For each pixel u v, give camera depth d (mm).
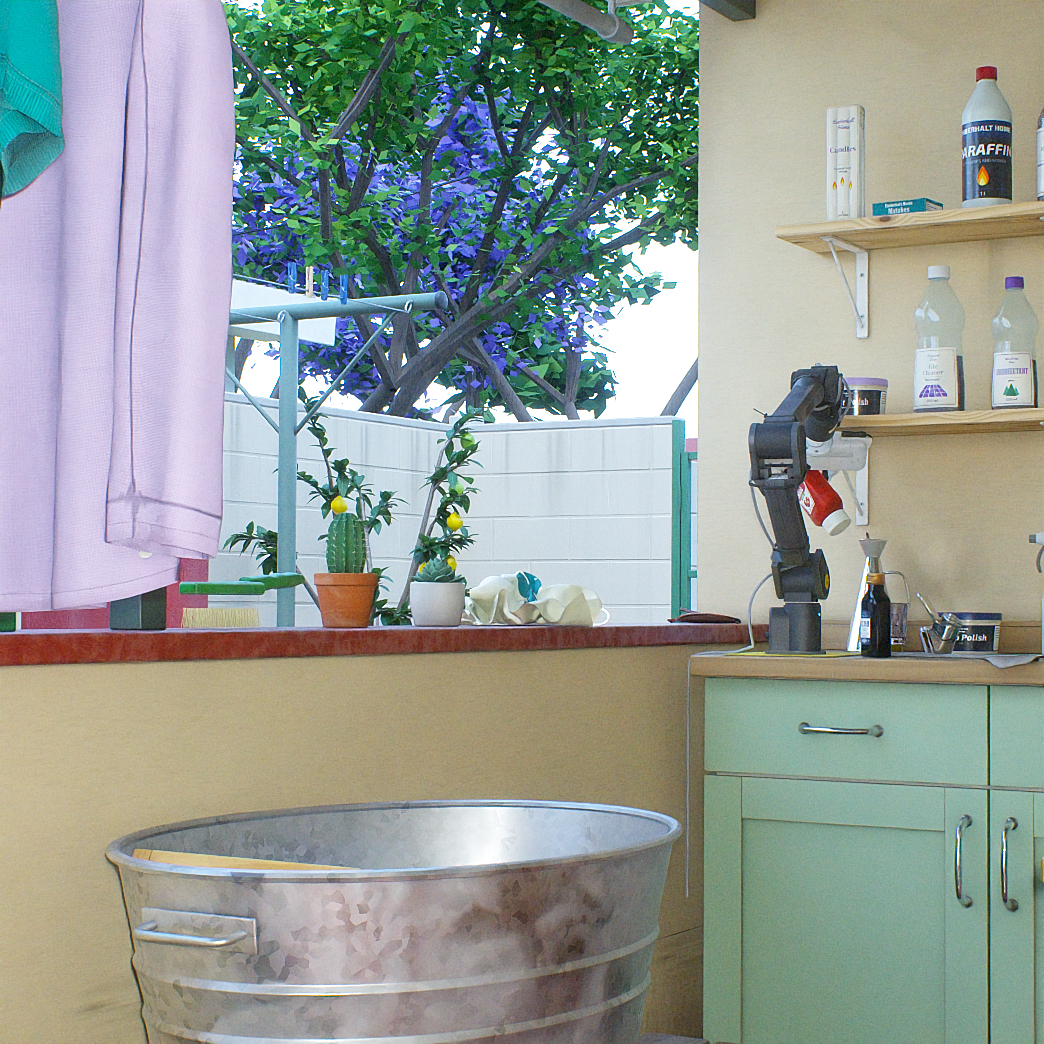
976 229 3757
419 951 2010
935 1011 3335
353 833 2616
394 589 9054
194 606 5121
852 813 3411
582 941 2145
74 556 1572
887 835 3387
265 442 8272
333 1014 1995
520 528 9309
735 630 3819
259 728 2602
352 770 2775
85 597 1570
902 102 3964
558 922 2109
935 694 3347
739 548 4100
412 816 2659
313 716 2701
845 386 3671
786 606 3538
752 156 4118
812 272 4044
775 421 3408
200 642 2485
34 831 2255
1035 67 3835
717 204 4153
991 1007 3281
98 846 2343
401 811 2655
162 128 1566
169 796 2450
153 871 2014
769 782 3487
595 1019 2185
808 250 4050
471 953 2039
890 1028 3372
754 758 3502
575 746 3310
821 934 3438
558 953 2116
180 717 2470
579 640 3302
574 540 9166
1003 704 3290
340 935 1985
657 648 3568
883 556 3948
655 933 2345
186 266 1534
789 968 3465
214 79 1554
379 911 1989
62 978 2290
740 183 4129
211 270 1545
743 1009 3504
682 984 3634
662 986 3566
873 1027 3387
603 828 2620
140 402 1549
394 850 2639
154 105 1567
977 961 3295
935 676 3312
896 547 3936
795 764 3464
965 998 3303
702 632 3696
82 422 1573
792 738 3469
